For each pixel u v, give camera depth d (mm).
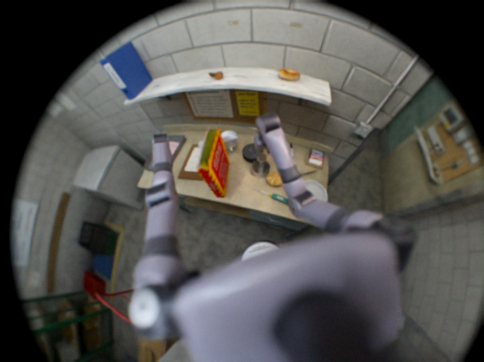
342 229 274
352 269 117
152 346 1151
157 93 392
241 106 637
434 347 448
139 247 1687
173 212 323
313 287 114
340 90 396
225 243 1670
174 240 277
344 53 225
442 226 714
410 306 901
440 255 702
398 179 1396
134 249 1685
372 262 117
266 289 117
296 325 80
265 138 379
